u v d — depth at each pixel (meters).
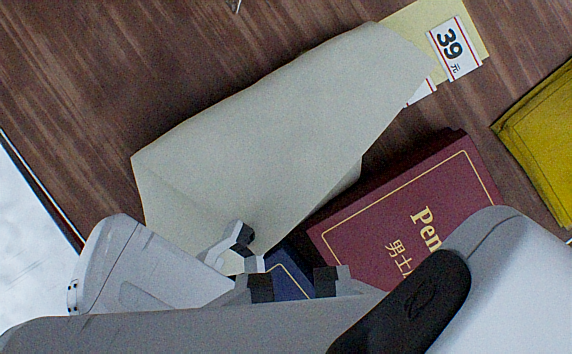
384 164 0.596
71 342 0.200
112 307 0.394
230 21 0.559
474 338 0.088
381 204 0.541
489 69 0.572
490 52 0.568
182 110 0.580
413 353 0.090
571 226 0.610
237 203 0.503
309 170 0.489
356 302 0.212
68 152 0.589
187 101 0.578
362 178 0.595
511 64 0.571
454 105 0.581
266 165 0.501
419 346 0.090
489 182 0.537
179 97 0.576
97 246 0.401
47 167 0.592
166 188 0.567
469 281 0.094
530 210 0.610
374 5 0.556
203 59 0.568
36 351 0.194
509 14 0.559
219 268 0.455
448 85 0.576
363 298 0.214
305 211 0.472
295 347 0.188
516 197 0.606
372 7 0.557
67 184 0.597
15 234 0.779
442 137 0.567
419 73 0.516
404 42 0.523
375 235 0.549
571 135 0.582
